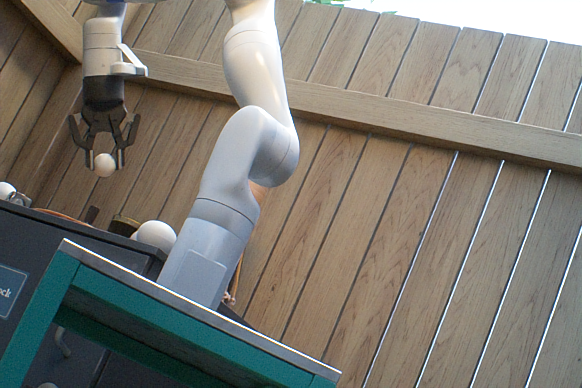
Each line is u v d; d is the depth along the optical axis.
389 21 2.643
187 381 1.724
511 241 2.288
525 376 2.139
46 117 2.705
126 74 2.052
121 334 1.699
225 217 1.579
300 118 2.567
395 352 2.227
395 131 2.445
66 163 2.672
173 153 2.606
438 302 2.259
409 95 2.525
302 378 1.397
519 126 2.365
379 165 2.453
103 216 2.566
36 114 2.706
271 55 1.789
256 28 1.818
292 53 2.667
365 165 2.462
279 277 2.374
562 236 2.266
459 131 2.394
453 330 2.221
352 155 2.483
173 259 1.556
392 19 2.644
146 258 1.865
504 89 2.473
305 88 2.549
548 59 2.484
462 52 2.549
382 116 2.460
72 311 1.675
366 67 2.593
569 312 2.182
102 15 2.100
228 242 1.575
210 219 1.574
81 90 2.725
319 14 2.706
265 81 1.760
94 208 2.436
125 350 1.695
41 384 1.791
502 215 2.322
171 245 1.959
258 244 2.427
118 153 2.070
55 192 2.643
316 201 2.446
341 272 2.345
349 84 2.581
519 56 2.507
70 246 1.314
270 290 2.363
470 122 2.399
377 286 2.309
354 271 2.339
